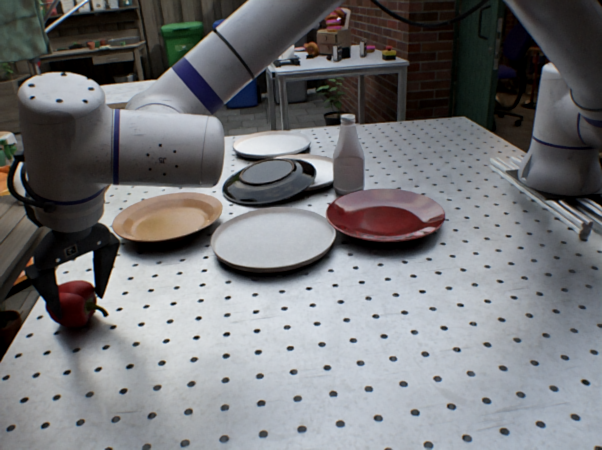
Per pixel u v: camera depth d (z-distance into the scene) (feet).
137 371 2.270
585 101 2.757
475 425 1.875
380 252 3.151
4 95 16.737
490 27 7.323
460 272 2.880
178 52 17.010
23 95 1.639
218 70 2.274
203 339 2.464
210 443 1.878
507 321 2.440
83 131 1.732
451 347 2.298
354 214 3.611
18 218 4.397
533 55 17.629
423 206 3.604
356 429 1.903
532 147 3.670
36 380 2.233
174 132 1.910
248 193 3.986
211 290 2.866
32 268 2.176
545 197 3.490
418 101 10.234
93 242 2.291
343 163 3.882
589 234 3.188
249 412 2.014
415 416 1.941
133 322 2.621
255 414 2.003
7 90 16.676
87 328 2.594
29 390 2.173
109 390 2.162
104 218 3.895
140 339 2.486
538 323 2.406
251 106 18.542
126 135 1.835
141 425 1.972
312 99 19.154
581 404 1.916
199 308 2.709
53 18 17.422
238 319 2.600
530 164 3.711
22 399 2.130
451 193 3.934
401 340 2.369
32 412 2.049
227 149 5.369
